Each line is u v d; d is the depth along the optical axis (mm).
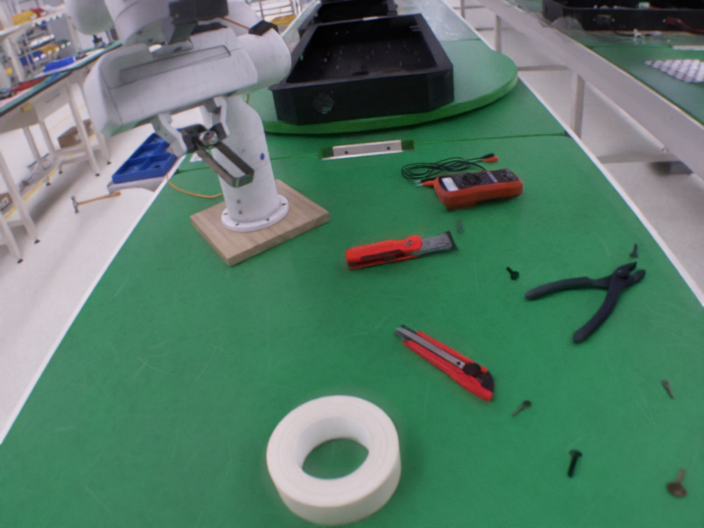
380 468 461
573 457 472
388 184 1006
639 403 519
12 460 546
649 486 437
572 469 464
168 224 990
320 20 2870
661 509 416
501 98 1363
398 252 781
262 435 556
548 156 1036
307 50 1831
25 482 519
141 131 4236
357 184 1022
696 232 2084
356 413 518
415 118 1215
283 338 682
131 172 1220
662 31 2019
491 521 441
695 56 1657
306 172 1099
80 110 5443
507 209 880
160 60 485
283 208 919
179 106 497
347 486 449
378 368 619
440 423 542
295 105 1195
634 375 551
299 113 1207
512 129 1172
